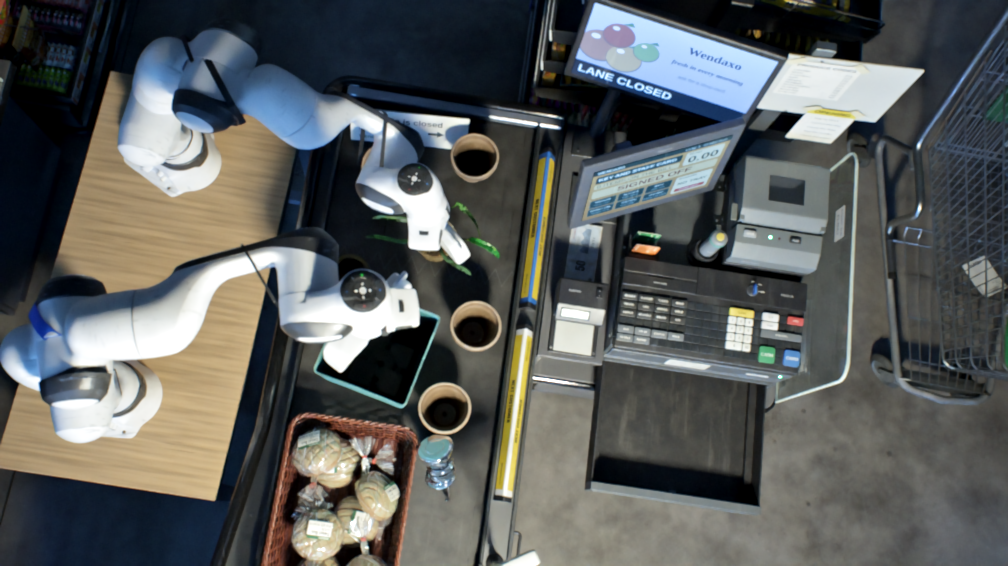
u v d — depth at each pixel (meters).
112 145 2.419
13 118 2.816
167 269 2.353
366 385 2.289
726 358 2.280
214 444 2.260
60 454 2.228
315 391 2.280
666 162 2.092
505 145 2.473
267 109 1.801
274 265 1.627
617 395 2.499
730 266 2.333
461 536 2.225
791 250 2.254
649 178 2.139
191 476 2.238
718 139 2.070
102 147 2.415
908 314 3.131
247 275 2.364
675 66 2.039
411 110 2.476
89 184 2.390
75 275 1.647
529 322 2.351
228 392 2.292
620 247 2.358
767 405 2.543
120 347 1.545
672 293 2.293
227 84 1.795
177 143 2.118
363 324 1.595
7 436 2.229
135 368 2.167
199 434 2.263
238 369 2.307
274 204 2.414
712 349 2.279
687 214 2.385
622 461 2.458
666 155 2.061
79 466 2.225
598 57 2.078
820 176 2.271
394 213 2.045
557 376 2.517
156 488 2.226
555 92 2.561
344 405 2.277
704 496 2.417
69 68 3.121
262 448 2.224
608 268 2.413
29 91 3.073
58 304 1.617
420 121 2.392
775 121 2.654
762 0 2.064
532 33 3.121
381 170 2.012
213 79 1.785
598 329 2.372
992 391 3.128
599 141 2.487
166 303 1.552
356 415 2.274
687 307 2.290
